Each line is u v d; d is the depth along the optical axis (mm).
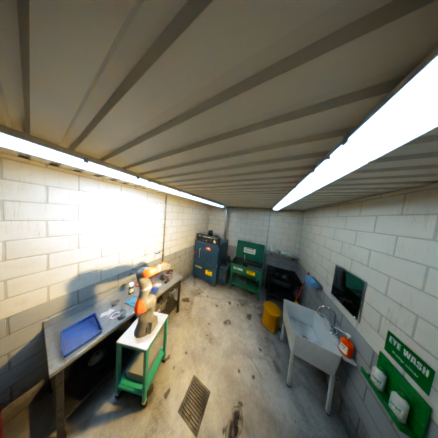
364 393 949
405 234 807
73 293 1253
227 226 3931
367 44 193
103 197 1407
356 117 327
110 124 447
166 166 878
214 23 187
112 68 276
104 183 1401
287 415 1131
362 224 1166
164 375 1337
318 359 1187
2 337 907
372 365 915
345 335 1211
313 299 1939
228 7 171
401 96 217
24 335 998
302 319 1710
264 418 1103
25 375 1021
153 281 1907
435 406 591
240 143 496
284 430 1047
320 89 267
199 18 184
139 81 285
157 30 211
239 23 185
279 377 1407
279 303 2682
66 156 660
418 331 687
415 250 745
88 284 1361
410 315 732
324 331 1393
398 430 716
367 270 1056
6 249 888
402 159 500
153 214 2089
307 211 2645
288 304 1811
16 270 935
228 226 3912
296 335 1277
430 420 601
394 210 892
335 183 861
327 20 184
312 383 1377
